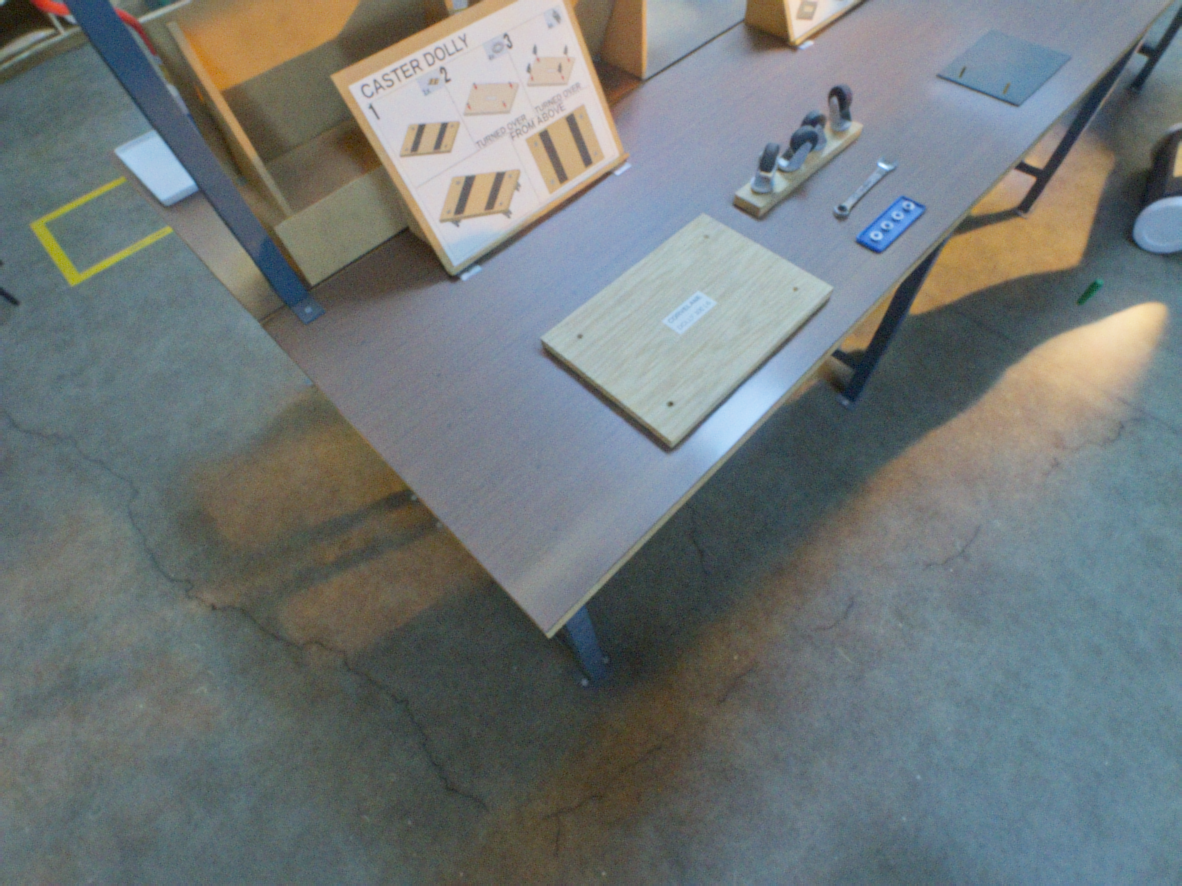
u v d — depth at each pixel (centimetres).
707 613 155.9
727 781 136.0
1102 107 259.9
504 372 91.9
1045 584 155.0
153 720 149.0
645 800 134.9
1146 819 127.6
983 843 127.4
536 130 104.4
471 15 92.5
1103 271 210.1
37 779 143.0
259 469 185.6
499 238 104.8
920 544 162.3
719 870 127.5
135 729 148.1
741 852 128.9
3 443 196.0
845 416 184.6
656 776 137.2
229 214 84.6
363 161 100.5
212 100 77.8
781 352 91.2
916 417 183.1
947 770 134.7
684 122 123.4
